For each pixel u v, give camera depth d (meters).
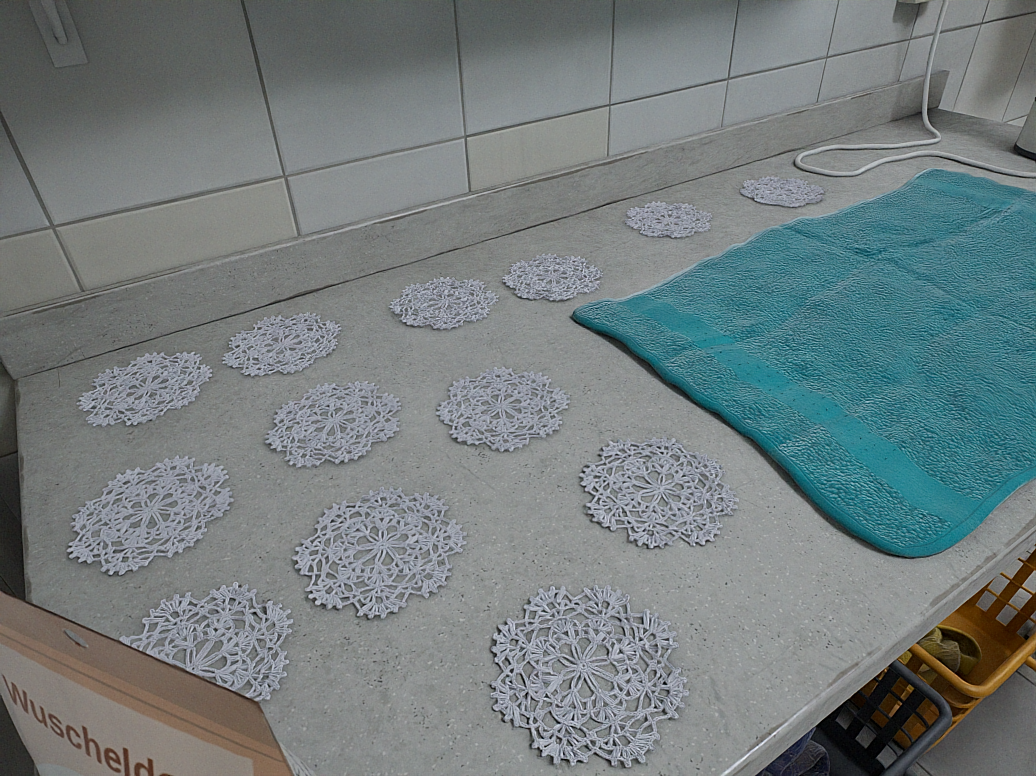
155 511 0.471
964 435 0.497
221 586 0.416
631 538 0.437
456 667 0.372
